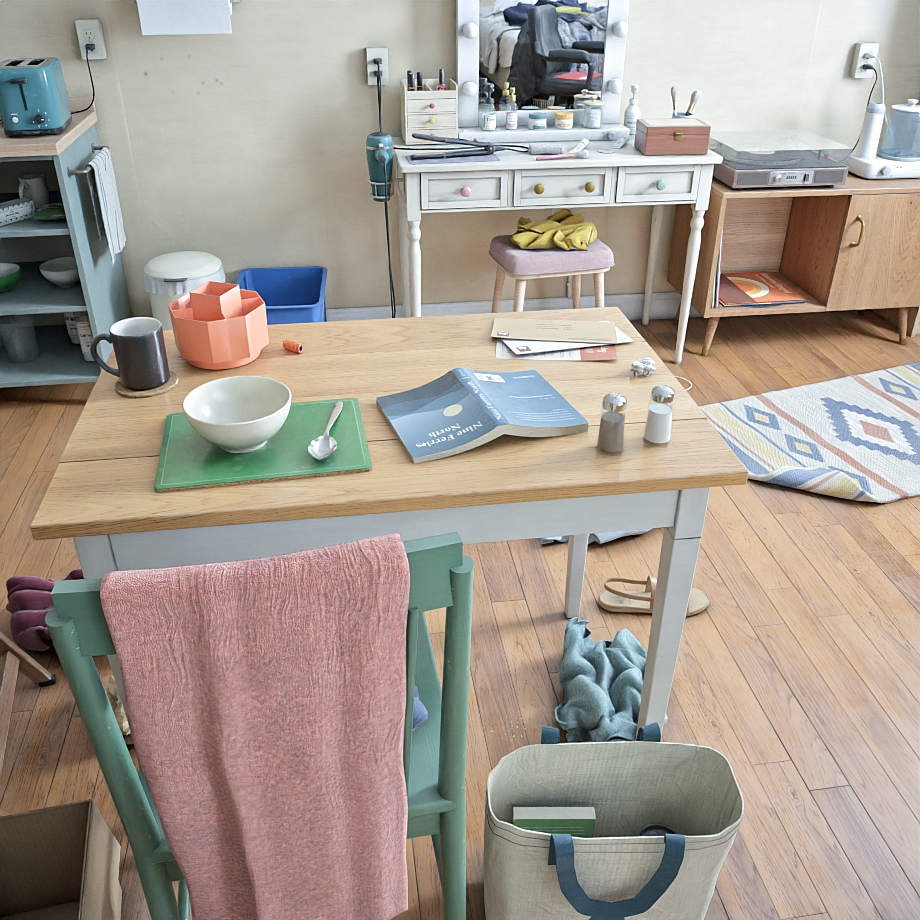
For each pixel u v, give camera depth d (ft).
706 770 4.455
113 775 3.027
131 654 2.641
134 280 10.665
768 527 7.754
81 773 5.478
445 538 2.768
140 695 2.732
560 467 3.994
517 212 10.906
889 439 9.047
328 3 9.427
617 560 7.348
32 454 8.804
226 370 4.860
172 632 2.632
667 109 10.513
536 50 9.722
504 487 3.851
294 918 3.355
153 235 10.422
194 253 9.929
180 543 3.902
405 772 3.453
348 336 5.264
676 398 4.580
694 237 9.818
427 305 11.338
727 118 10.667
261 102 9.842
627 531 7.471
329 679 2.826
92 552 3.838
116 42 9.329
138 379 4.557
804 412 9.548
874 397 9.859
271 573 2.585
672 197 9.510
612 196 9.428
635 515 4.182
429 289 11.261
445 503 3.829
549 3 9.493
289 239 10.679
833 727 5.807
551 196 9.345
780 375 10.392
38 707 5.942
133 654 2.642
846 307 10.645
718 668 6.276
